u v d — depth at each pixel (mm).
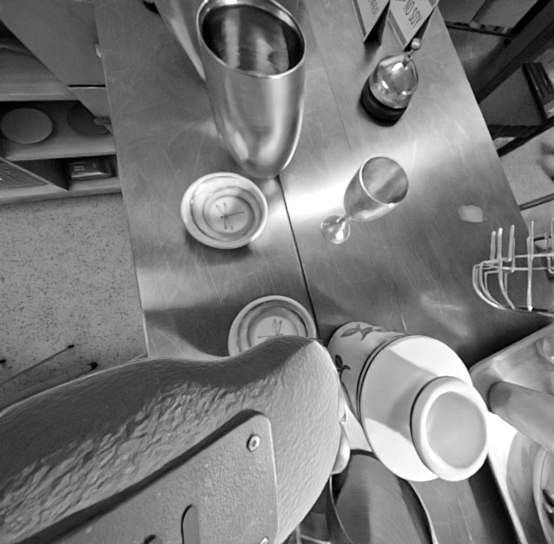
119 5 209
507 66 455
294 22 118
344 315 202
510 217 274
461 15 903
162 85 204
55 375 847
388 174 138
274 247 199
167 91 204
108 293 935
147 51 207
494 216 268
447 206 254
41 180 857
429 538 123
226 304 181
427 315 221
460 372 120
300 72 117
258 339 173
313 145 229
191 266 180
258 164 171
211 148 203
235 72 104
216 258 186
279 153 162
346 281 208
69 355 868
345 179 230
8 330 841
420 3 256
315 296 199
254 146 148
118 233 987
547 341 238
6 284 865
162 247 178
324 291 202
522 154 1723
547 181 1730
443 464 89
